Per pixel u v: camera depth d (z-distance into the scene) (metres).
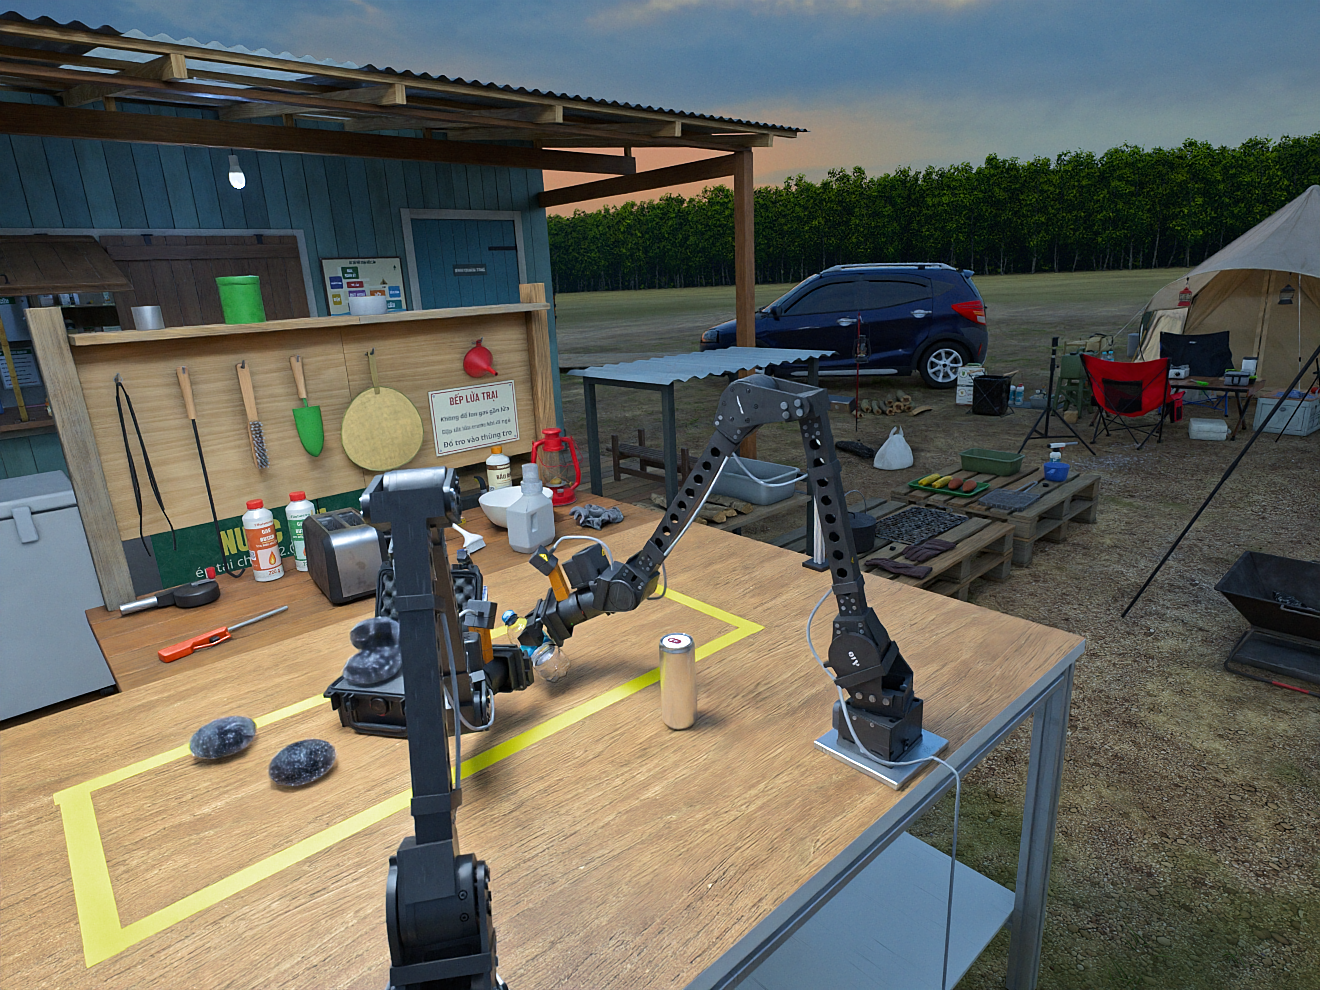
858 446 6.489
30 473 4.570
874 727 1.064
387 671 1.240
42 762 1.196
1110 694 2.802
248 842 0.999
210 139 3.863
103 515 1.828
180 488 1.964
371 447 2.239
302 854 0.973
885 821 1.002
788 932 0.904
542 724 1.233
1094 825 2.163
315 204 5.384
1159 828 2.140
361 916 0.872
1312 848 2.043
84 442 1.778
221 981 0.798
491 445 2.570
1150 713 2.675
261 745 1.213
